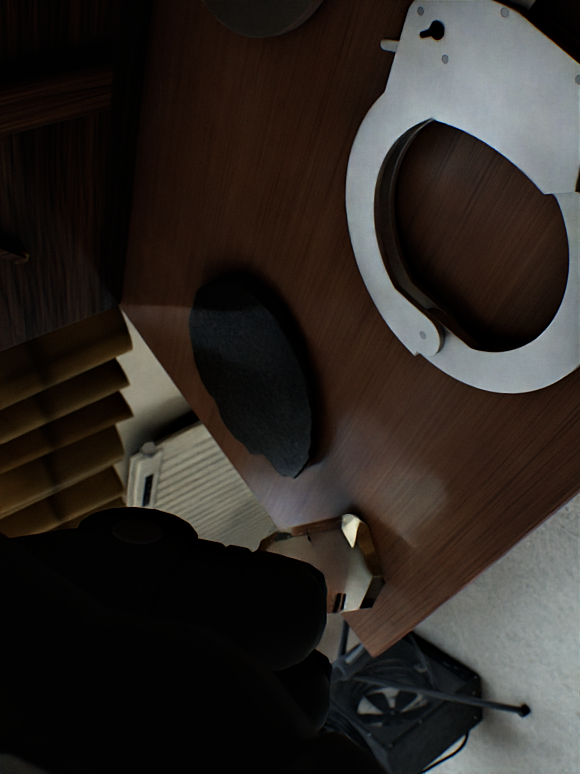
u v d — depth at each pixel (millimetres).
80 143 300
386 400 249
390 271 209
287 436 303
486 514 230
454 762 1968
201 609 115
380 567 298
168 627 54
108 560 114
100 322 538
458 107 164
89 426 602
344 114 209
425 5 159
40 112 261
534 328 185
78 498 710
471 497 233
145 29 272
